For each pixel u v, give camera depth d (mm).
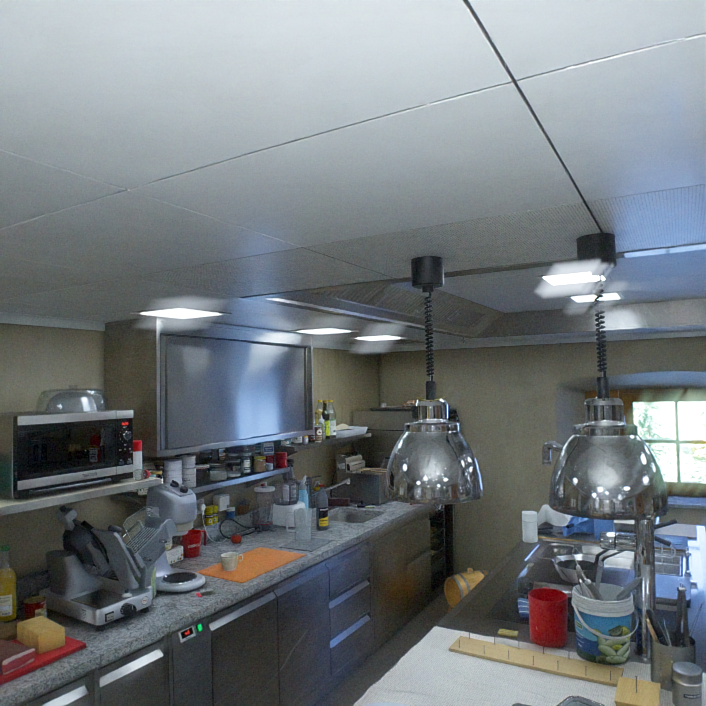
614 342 4480
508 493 4850
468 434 5051
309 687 3091
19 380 2524
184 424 2846
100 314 2612
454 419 4955
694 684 1524
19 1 477
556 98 679
